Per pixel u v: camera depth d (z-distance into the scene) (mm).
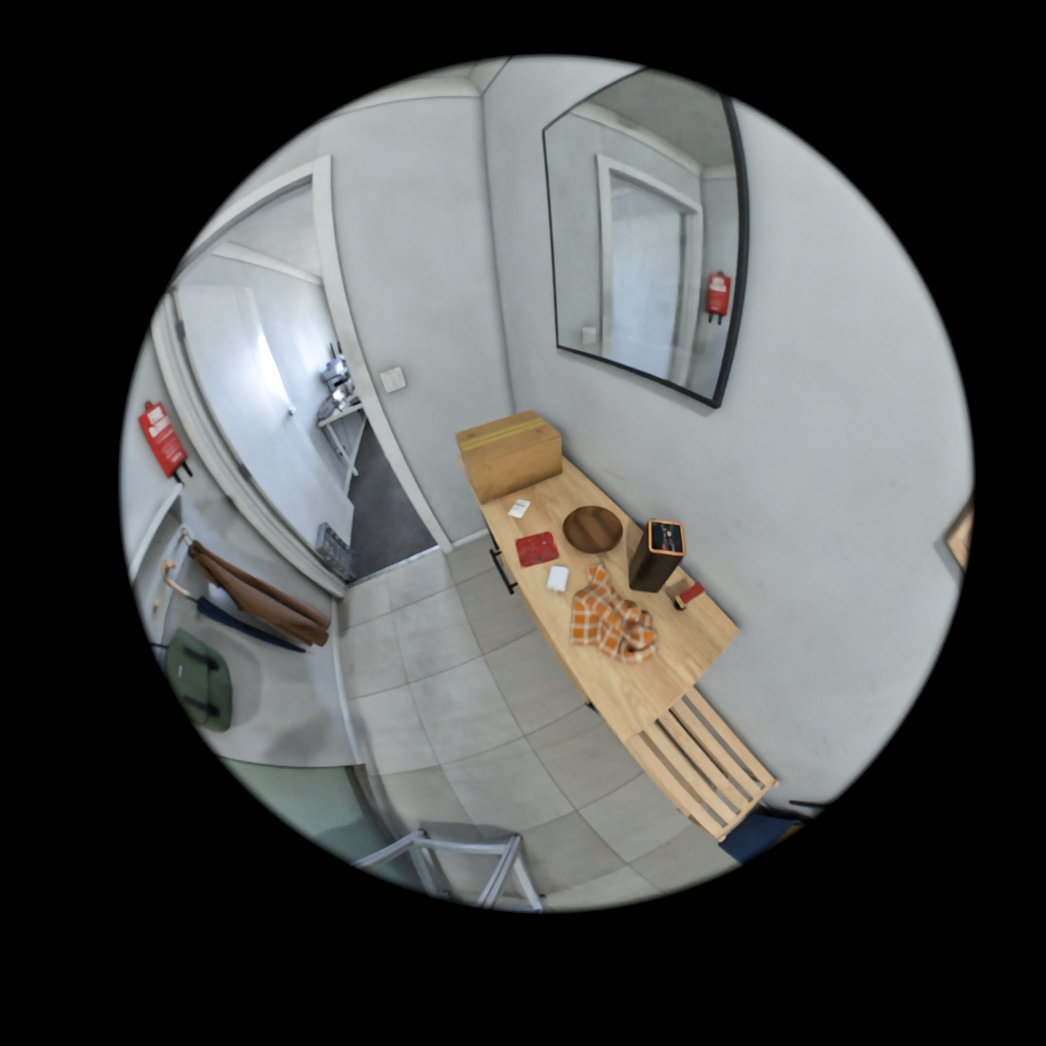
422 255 564
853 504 150
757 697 326
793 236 87
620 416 529
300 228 520
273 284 772
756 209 98
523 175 332
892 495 93
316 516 1182
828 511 187
